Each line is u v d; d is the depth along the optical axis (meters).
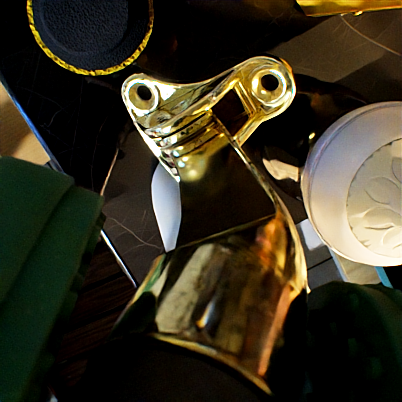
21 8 0.286
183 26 0.299
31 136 0.963
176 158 0.115
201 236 0.073
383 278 0.848
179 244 0.074
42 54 0.295
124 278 1.076
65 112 0.306
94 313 1.093
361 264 0.945
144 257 0.341
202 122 0.122
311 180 0.213
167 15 0.296
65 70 0.299
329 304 0.056
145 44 0.288
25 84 0.299
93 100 0.306
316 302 0.060
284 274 0.052
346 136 0.202
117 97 0.307
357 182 0.197
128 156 0.319
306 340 0.059
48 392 1.158
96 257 1.007
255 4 0.300
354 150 0.198
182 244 0.074
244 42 0.305
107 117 0.310
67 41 0.251
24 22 0.288
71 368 1.129
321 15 0.285
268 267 0.051
